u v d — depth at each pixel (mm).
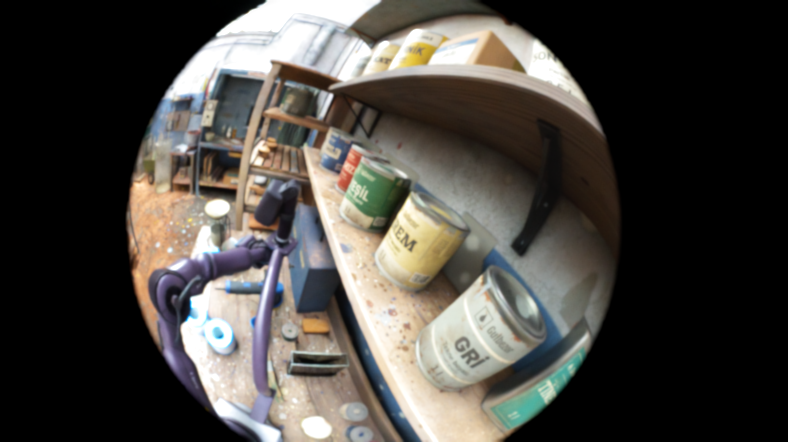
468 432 83
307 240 624
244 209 859
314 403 382
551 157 121
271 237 356
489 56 121
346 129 829
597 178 59
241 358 386
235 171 2177
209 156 1759
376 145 678
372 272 277
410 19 488
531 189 237
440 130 424
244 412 176
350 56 1393
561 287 169
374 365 523
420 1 284
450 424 99
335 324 659
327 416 353
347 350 563
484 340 118
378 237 373
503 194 286
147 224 837
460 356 131
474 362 120
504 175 284
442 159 416
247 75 1227
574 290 144
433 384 148
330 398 422
